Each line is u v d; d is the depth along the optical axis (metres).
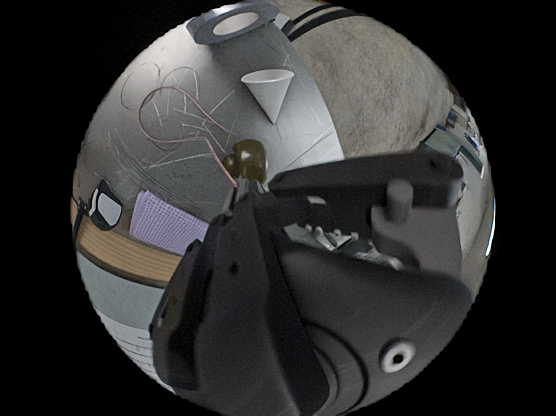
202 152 0.190
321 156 0.286
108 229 0.112
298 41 0.455
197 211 0.273
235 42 0.080
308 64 0.625
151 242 0.250
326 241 0.717
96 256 0.093
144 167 0.153
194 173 0.210
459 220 1.118
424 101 0.951
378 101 0.967
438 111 1.119
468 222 0.906
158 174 0.176
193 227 0.274
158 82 0.075
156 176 0.176
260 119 0.187
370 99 0.941
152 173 0.168
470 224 0.847
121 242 0.195
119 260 0.166
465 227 0.956
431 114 1.188
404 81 0.723
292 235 0.517
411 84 0.738
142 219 0.196
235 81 0.129
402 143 1.606
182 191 0.223
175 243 0.288
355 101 0.943
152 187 0.185
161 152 0.155
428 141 1.585
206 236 0.051
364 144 1.402
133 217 0.183
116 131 0.077
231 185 0.262
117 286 0.122
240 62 0.109
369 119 1.136
